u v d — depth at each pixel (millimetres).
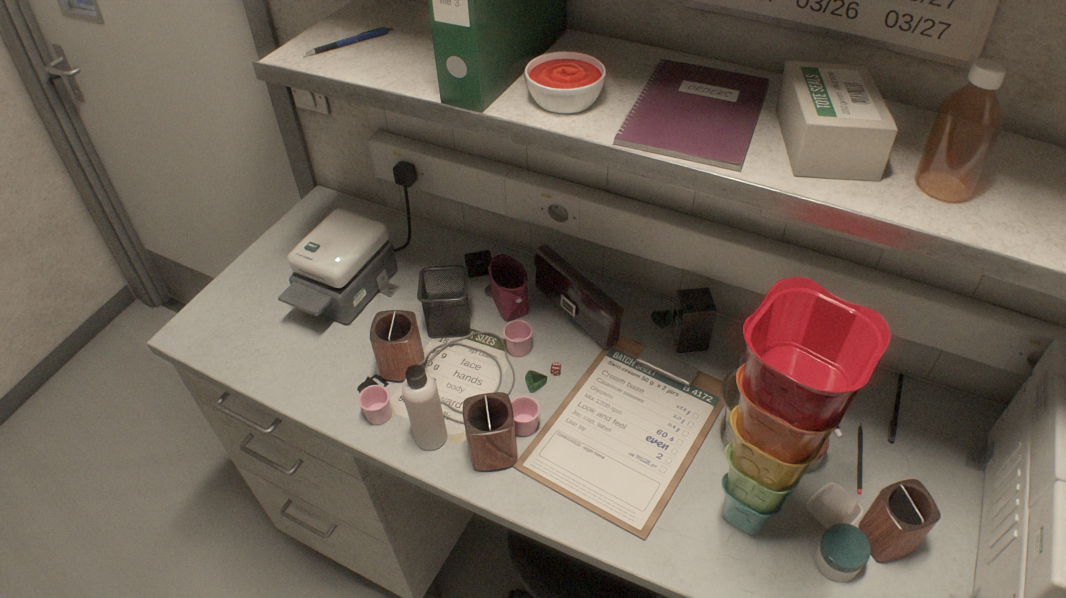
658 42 999
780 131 842
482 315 1291
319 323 1284
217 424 1443
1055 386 844
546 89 843
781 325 812
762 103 886
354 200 1540
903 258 1030
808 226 1071
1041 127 821
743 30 930
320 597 1798
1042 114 811
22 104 1970
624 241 1215
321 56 1008
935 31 807
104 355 2403
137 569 1840
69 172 2189
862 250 1056
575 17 1032
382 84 941
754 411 776
